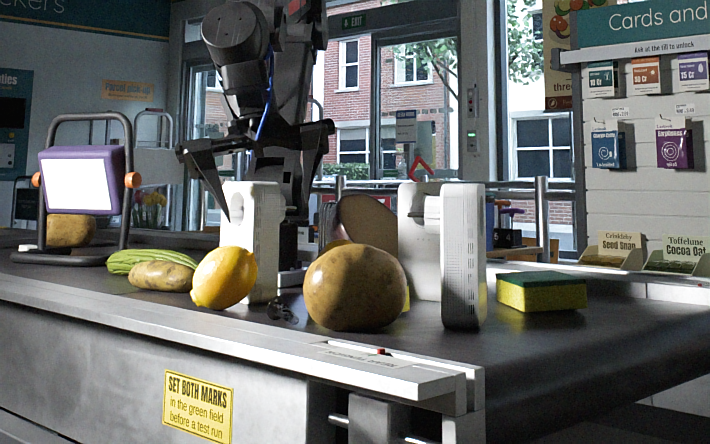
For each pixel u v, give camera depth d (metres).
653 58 2.647
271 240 0.949
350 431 0.593
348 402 0.644
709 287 0.957
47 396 0.890
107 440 0.799
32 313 0.937
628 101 2.772
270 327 0.696
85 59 8.644
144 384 0.769
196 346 0.665
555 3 6.023
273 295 0.941
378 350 0.597
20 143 7.221
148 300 0.959
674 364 0.786
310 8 1.258
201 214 4.431
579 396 0.670
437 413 0.585
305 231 3.044
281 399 0.641
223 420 0.685
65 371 0.870
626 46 2.647
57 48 8.446
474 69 6.371
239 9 0.937
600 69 2.764
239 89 0.881
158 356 0.760
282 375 0.644
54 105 8.354
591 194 2.821
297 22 1.169
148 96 9.104
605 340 0.746
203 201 4.443
